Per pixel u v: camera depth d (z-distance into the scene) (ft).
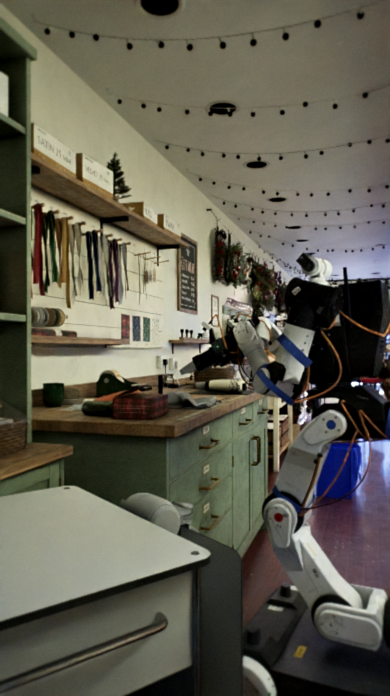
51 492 3.130
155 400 5.815
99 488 5.656
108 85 8.603
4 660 1.724
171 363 12.016
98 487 5.660
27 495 3.067
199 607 2.178
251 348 5.623
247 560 9.312
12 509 2.799
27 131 5.395
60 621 1.840
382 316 5.162
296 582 5.695
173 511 2.714
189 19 6.888
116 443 5.596
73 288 7.763
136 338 10.207
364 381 22.875
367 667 5.250
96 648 1.837
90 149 8.674
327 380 5.444
